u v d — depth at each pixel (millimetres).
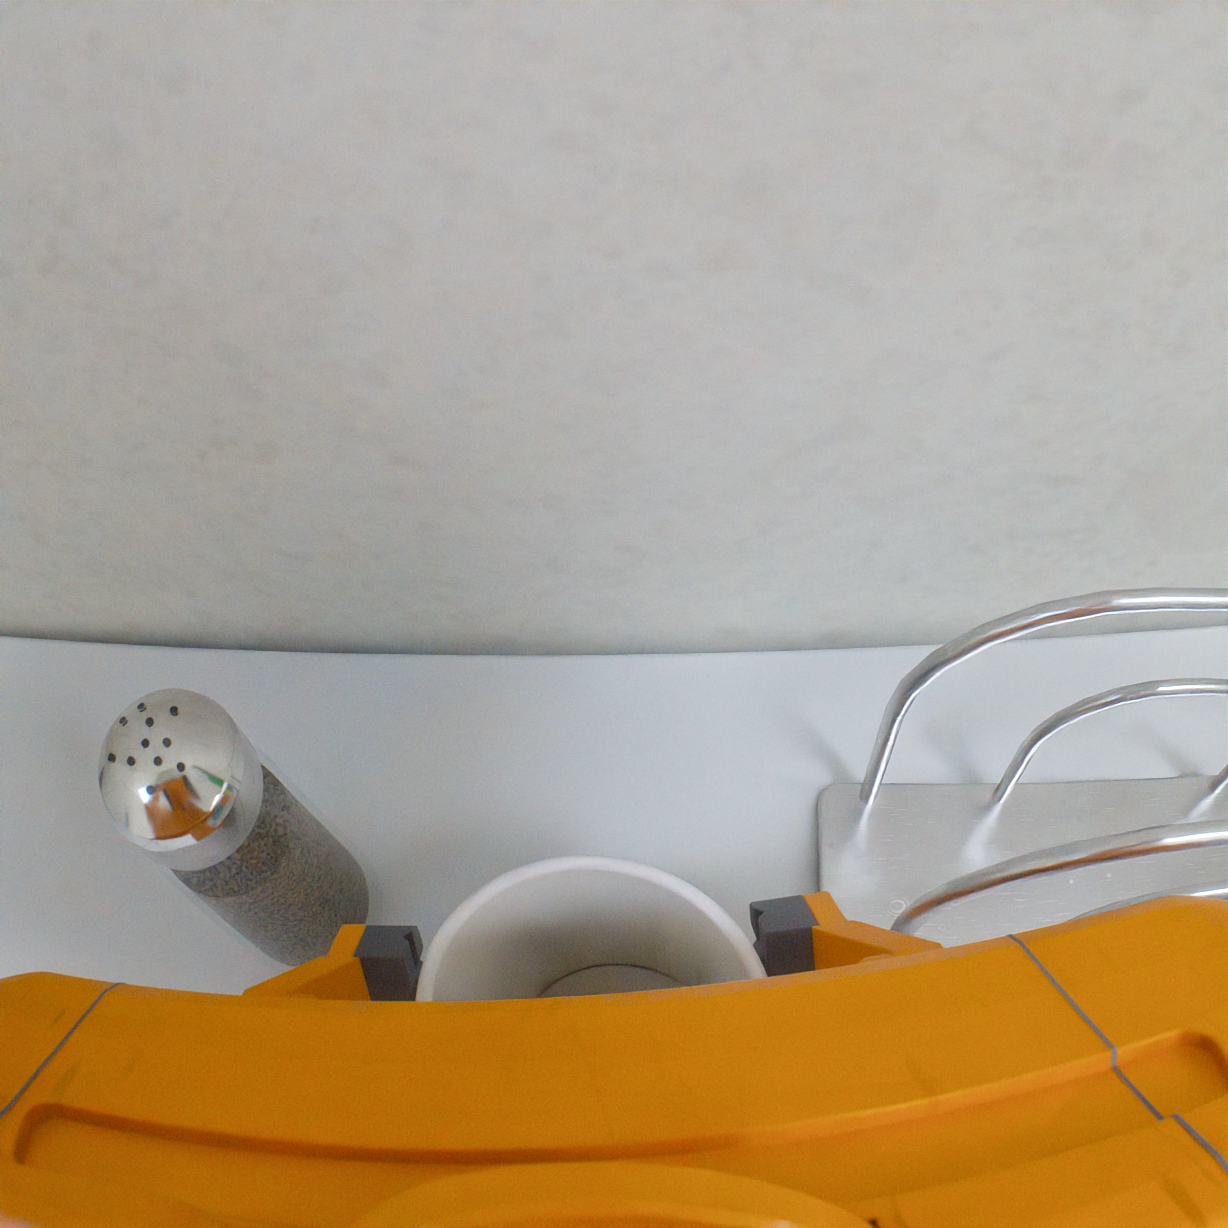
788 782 246
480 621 258
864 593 264
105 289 161
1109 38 151
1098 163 171
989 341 202
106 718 228
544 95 150
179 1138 76
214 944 194
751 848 233
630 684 260
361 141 150
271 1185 73
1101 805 244
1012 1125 92
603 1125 91
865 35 148
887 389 209
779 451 220
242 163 148
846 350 200
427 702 249
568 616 260
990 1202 75
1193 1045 102
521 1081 99
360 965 144
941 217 177
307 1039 101
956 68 154
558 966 196
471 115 150
